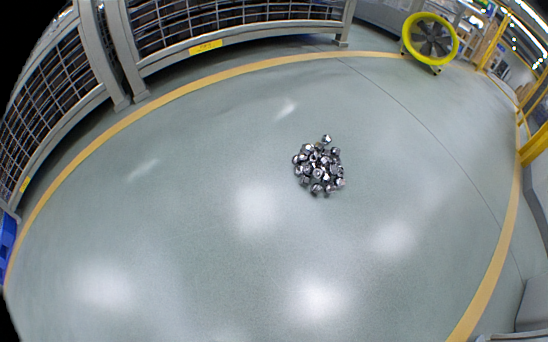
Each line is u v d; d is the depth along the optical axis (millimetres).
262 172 396
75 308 185
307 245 343
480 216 427
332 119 494
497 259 371
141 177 359
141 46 360
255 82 544
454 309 307
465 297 320
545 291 208
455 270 348
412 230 379
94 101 341
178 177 370
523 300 301
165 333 238
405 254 354
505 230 423
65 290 191
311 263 330
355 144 462
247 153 413
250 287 301
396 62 831
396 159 461
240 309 282
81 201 302
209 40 475
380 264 341
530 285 309
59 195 286
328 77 603
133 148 391
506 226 431
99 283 239
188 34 442
